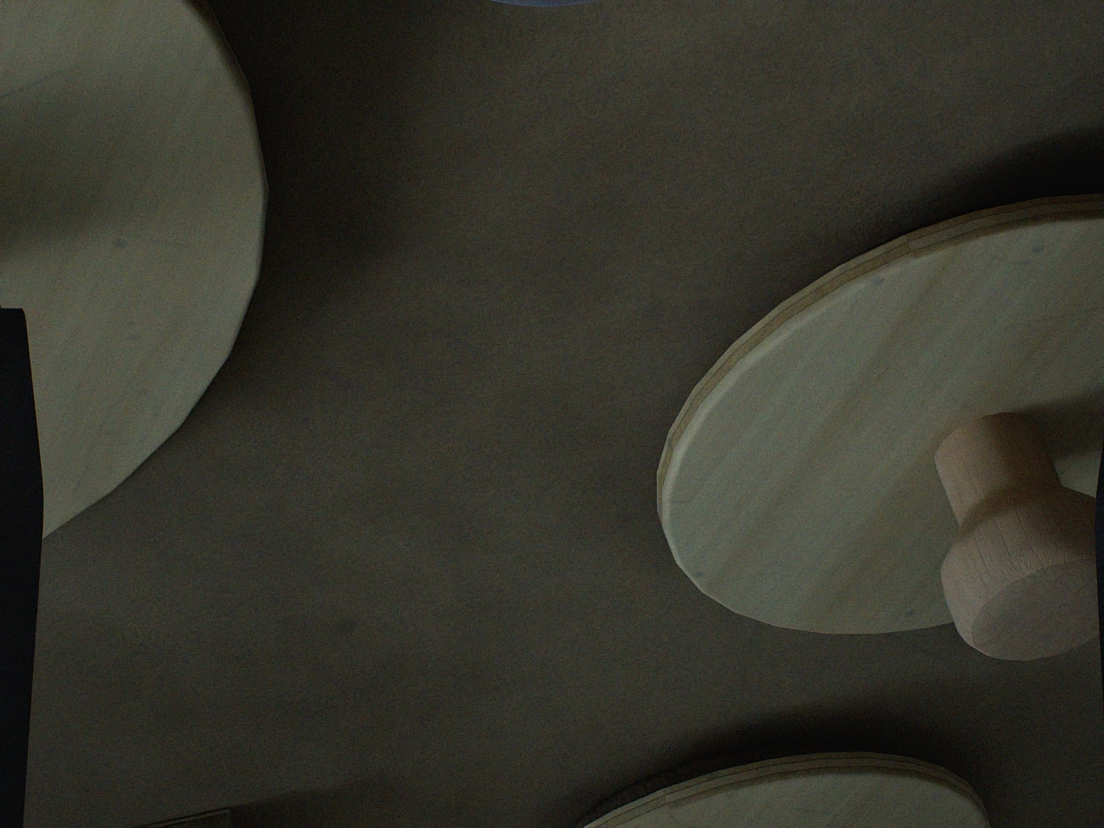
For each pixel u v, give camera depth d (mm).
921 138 308
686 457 325
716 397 317
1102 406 337
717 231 313
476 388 326
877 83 298
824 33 290
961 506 331
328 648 364
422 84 282
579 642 378
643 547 362
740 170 305
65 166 261
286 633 359
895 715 417
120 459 299
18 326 121
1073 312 320
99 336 282
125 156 261
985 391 329
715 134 299
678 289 320
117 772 377
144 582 342
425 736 389
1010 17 295
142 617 348
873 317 311
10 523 120
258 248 277
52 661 351
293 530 340
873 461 335
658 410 338
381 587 355
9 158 258
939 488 344
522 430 335
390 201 295
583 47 283
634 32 283
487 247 305
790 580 353
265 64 274
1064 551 315
